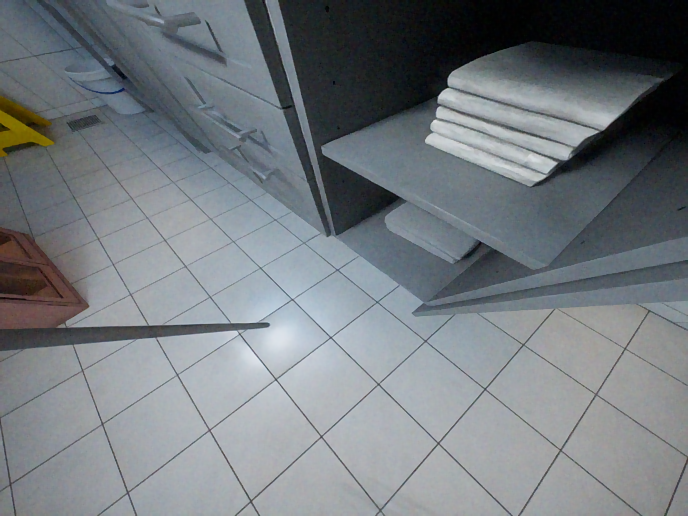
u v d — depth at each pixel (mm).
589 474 462
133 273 751
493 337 613
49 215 912
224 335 632
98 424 526
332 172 376
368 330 631
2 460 495
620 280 141
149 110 1371
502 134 232
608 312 643
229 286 717
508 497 446
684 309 575
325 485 461
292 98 249
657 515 428
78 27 1171
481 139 250
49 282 686
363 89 277
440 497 448
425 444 493
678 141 270
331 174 379
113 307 686
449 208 238
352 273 732
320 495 453
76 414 538
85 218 898
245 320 655
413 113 351
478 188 254
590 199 240
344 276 727
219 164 1077
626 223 167
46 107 1316
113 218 894
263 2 175
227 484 465
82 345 626
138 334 66
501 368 571
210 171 1047
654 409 518
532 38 385
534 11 361
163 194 966
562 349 592
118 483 470
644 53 323
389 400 539
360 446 494
